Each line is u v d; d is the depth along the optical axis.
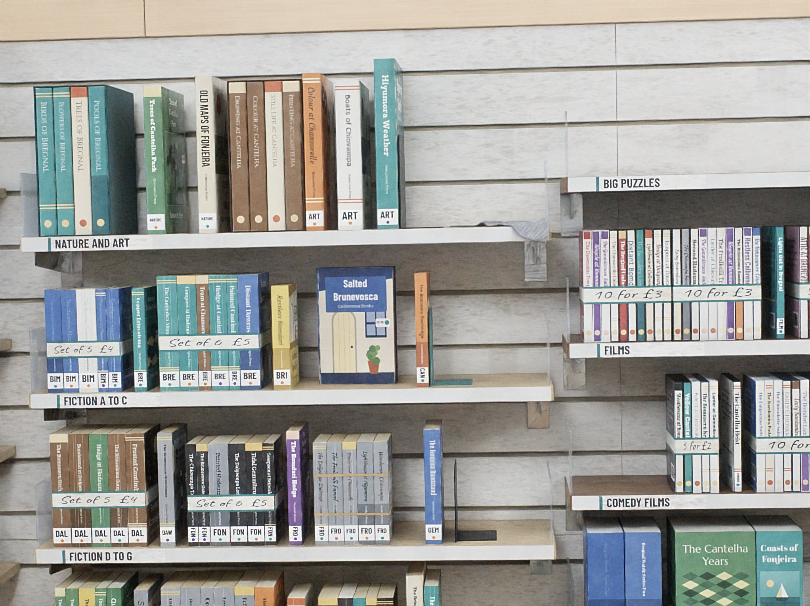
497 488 2.804
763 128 2.738
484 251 2.781
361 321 2.657
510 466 2.801
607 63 2.748
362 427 2.814
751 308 2.571
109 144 2.590
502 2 2.742
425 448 2.599
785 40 2.726
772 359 2.760
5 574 2.779
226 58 2.790
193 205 2.810
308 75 2.555
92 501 2.640
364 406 2.811
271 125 2.564
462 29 2.761
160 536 2.636
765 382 2.577
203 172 2.575
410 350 2.800
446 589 2.821
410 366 2.802
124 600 2.670
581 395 2.785
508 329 2.787
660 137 2.750
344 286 2.658
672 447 2.626
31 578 2.869
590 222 2.766
